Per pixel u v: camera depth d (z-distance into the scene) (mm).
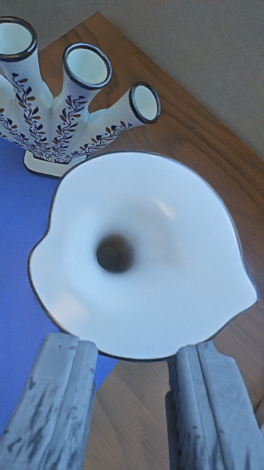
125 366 269
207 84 331
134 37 369
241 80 291
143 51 375
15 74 160
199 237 87
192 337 80
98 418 257
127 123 189
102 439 253
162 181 91
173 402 84
